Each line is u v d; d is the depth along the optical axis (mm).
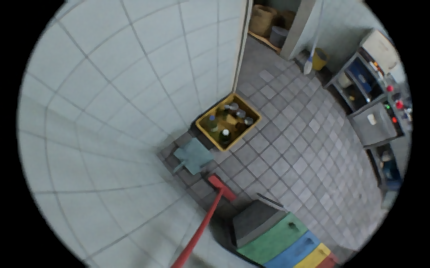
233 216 1002
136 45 323
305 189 1048
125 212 289
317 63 1394
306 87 1417
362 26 518
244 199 1056
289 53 1408
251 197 1059
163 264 184
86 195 191
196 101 927
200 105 1017
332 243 689
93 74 275
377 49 430
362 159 1076
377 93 721
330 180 1048
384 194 751
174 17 318
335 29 918
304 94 1385
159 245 263
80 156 265
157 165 984
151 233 297
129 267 105
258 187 1087
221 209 1028
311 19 844
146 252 193
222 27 487
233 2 368
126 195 373
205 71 711
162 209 515
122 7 173
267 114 1301
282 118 1289
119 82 390
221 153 1191
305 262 334
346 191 962
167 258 221
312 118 1288
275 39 1436
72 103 265
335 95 1402
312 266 301
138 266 124
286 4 1215
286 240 440
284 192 1057
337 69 1298
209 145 1214
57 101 201
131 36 281
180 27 373
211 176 1024
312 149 1180
